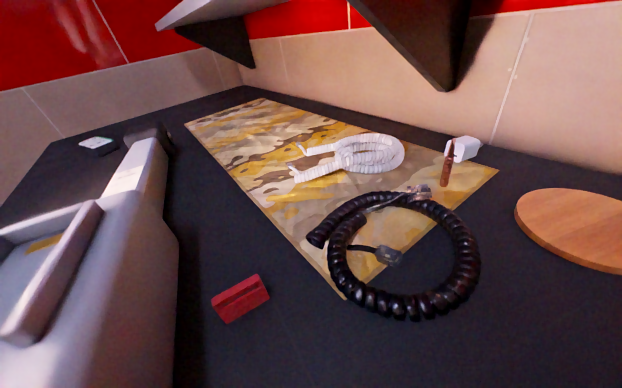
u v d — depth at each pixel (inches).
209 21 29.47
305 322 7.37
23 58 27.32
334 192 12.36
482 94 13.34
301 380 6.21
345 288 7.35
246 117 25.19
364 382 5.97
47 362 4.07
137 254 7.03
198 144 21.17
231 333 7.46
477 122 14.21
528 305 6.77
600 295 6.69
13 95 28.04
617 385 5.24
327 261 8.43
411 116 17.67
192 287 9.08
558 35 10.09
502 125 13.24
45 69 28.60
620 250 7.26
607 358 5.61
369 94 19.97
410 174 12.56
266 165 15.91
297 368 6.44
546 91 11.18
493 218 9.43
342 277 7.51
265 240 10.45
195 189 14.94
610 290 6.75
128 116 35.02
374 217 10.46
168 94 36.69
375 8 8.77
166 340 6.79
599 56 9.48
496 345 6.15
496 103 12.99
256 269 9.28
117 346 4.99
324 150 15.70
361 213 9.74
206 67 38.08
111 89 32.72
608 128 10.15
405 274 8.12
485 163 12.36
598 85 9.83
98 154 22.36
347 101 22.55
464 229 8.31
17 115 28.86
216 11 19.09
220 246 10.59
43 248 6.66
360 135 14.91
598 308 6.44
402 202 10.20
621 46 8.96
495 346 6.14
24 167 31.07
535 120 11.99
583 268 7.35
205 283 9.13
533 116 11.98
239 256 9.95
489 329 6.46
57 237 6.94
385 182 12.35
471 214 9.78
